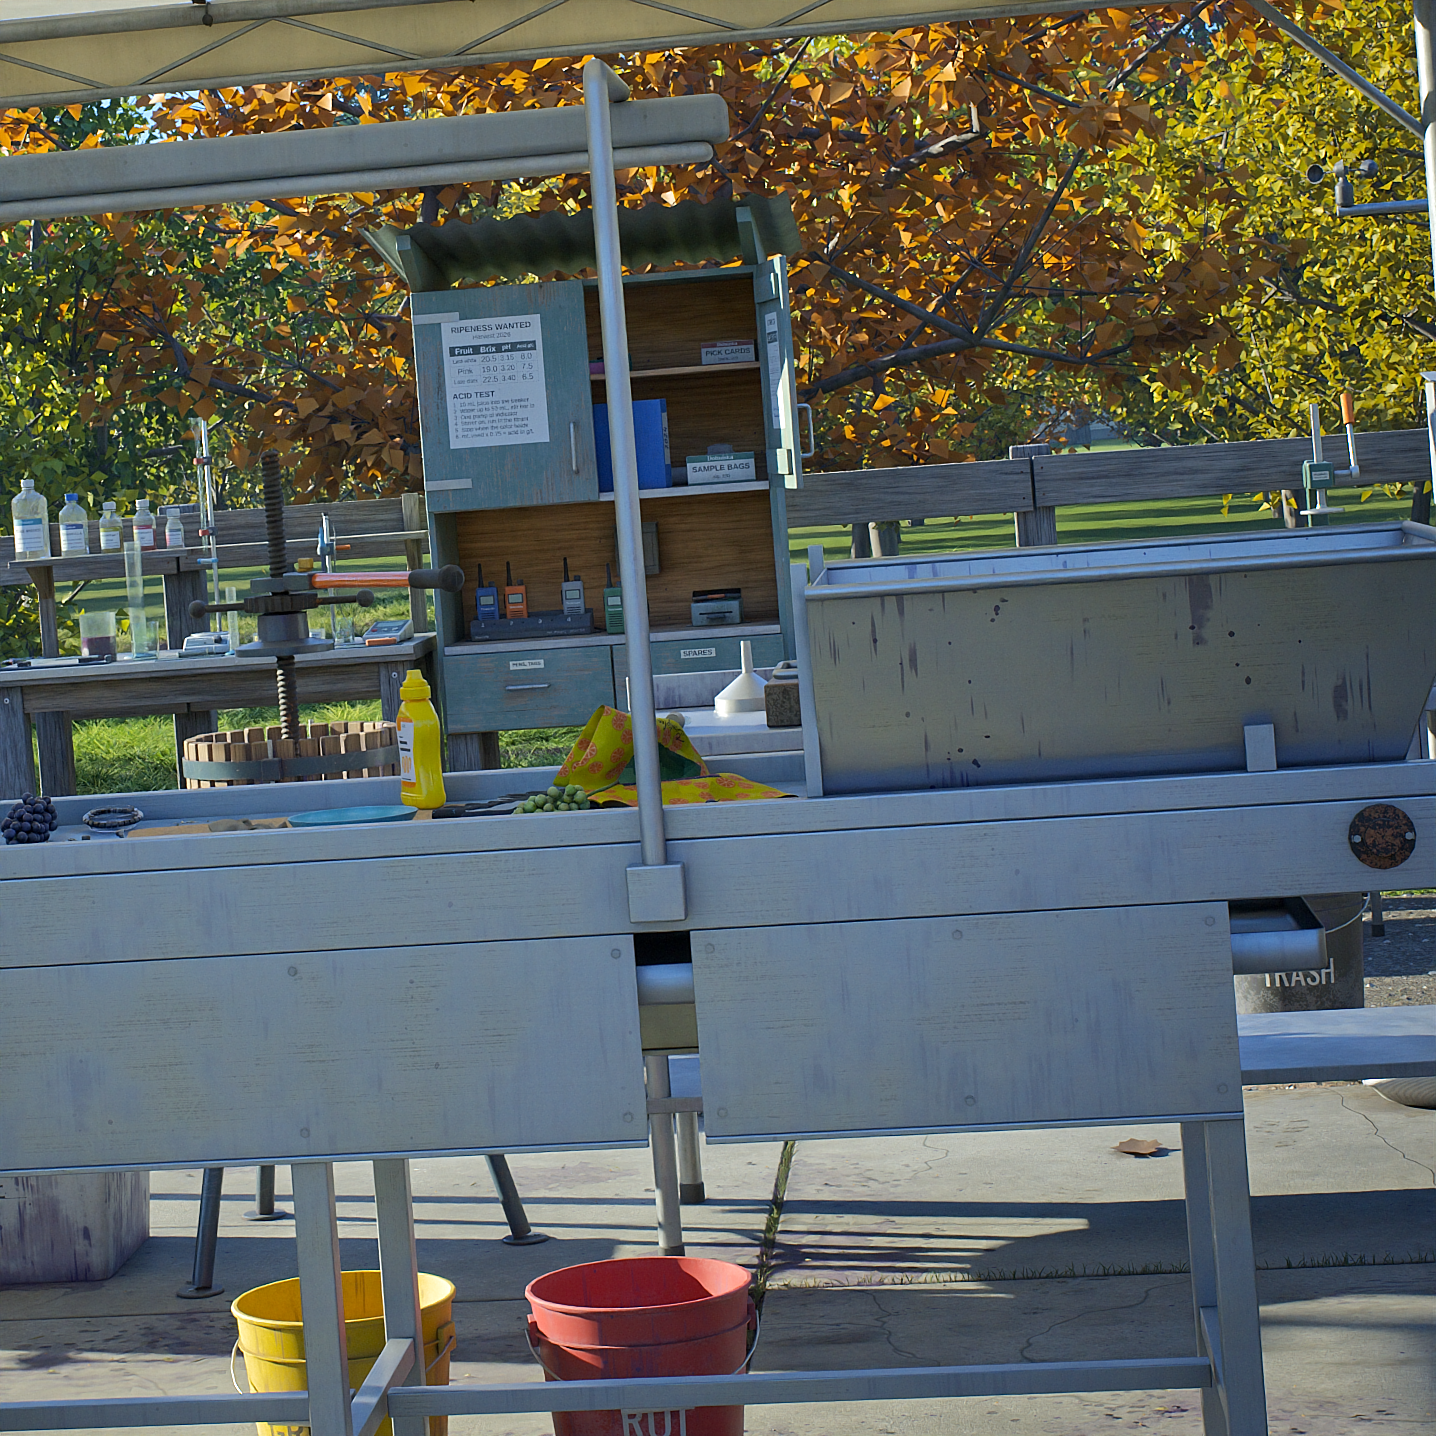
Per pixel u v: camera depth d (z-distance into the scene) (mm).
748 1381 4227
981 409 16012
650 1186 6663
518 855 3983
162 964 4043
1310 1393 4980
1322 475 9323
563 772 4352
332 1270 4023
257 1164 4025
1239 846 3870
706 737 5950
